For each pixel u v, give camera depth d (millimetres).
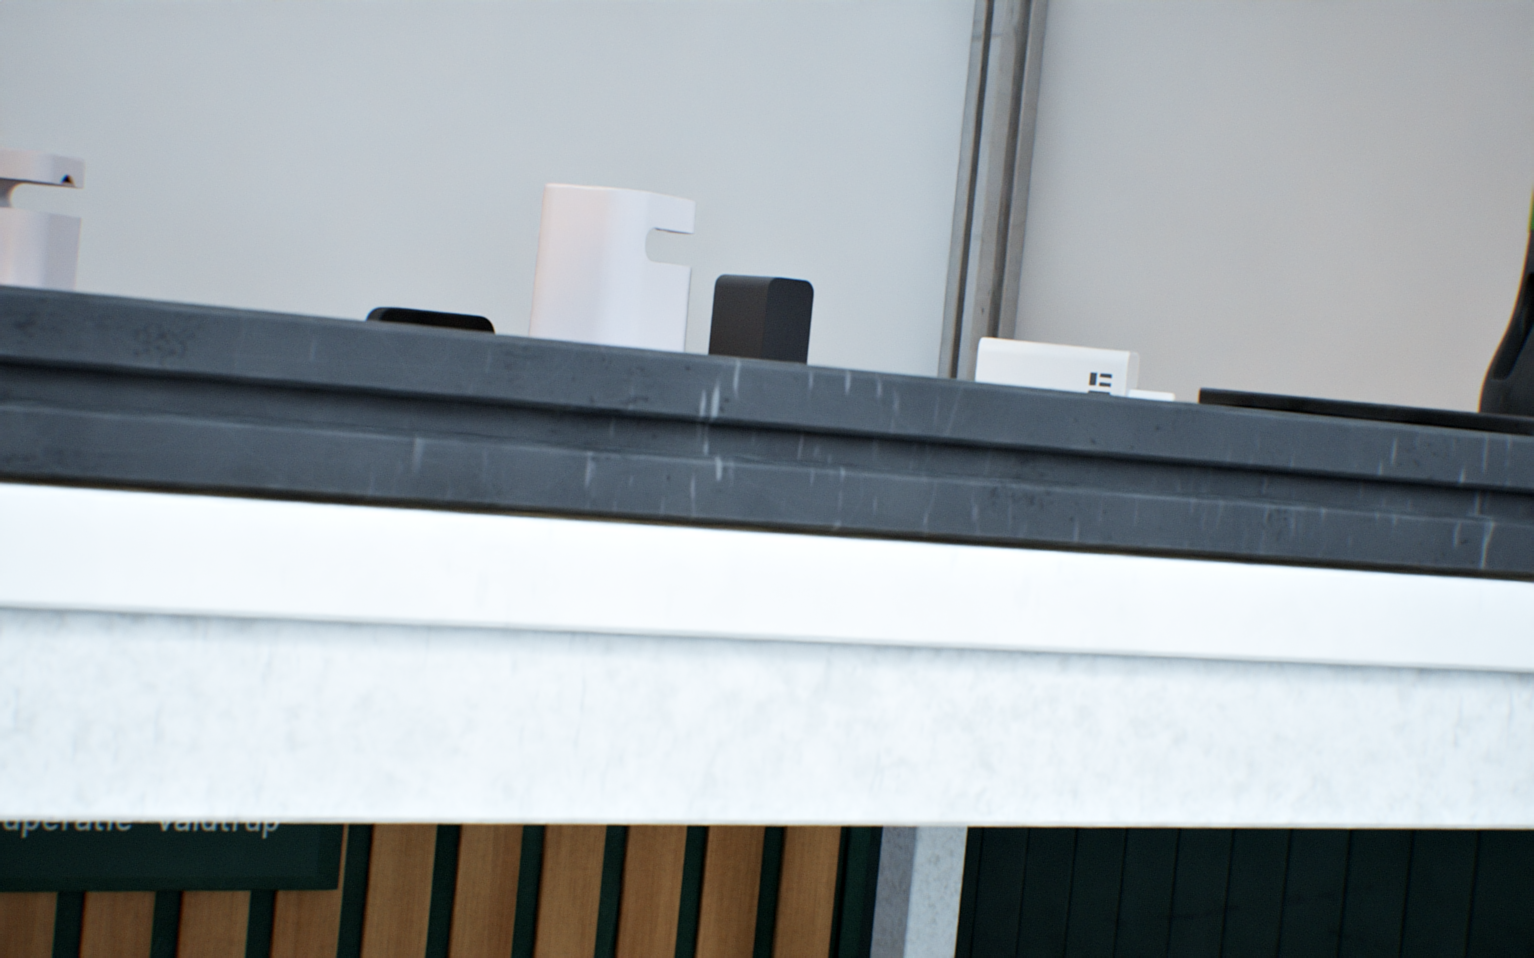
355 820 708
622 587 727
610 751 741
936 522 788
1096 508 814
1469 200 1955
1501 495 901
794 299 1669
